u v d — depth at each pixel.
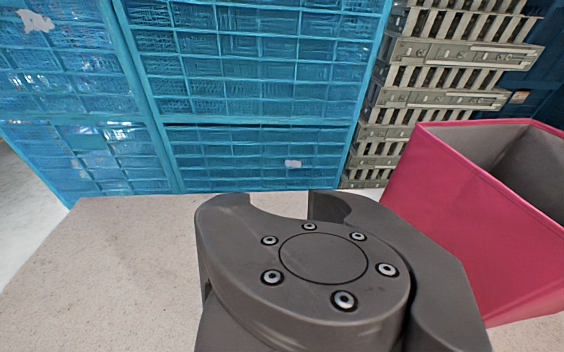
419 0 0.929
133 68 0.552
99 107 0.650
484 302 0.295
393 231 0.071
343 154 0.782
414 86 0.973
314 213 0.133
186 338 0.352
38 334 0.344
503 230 0.265
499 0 0.937
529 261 0.243
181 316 0.375
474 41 0.874
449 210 0.335
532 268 0.241
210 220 0.077
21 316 0.361
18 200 1.447
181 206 0.563
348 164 1.253
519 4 0.928
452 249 0.336
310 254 0.057
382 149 1.189
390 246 0.064
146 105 0.613
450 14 0.802
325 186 0.898
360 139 1.137
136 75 0.564
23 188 1.530
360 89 0.631
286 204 0.591
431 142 0.353
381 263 0.054
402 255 0.058
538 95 1.297
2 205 1.407
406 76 0.938
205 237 0.066
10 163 1.723
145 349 0.338
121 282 0.412
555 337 0.386
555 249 0.221
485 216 0.283
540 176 0.424
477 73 0.974
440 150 0.339
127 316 0.370
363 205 0.094
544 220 0.226
